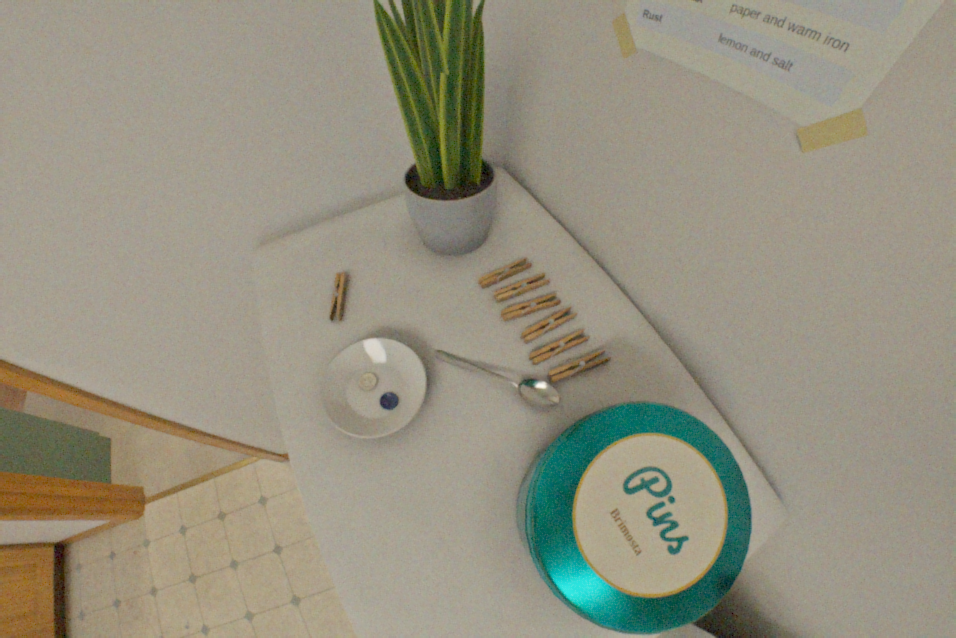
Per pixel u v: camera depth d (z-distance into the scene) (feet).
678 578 0.535
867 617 0.649
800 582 0.900
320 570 3.474
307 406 1.058
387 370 1.109
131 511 3.399
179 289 1.453
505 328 1.229
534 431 1.031
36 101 0.590
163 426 2.188
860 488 0.643
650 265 1.199
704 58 0.635
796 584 0.920
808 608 0.877
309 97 1.092
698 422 0.718
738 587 1.277
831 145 0.491
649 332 1.224
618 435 0.709
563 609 0.745
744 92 0.598
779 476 0.920
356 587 0.769
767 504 0.865
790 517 0.903
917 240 0.412
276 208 1.424
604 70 0.932
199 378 2.066
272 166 1.249
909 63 0.315
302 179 1.377
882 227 0.464
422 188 1.203
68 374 1.377
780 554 0.978
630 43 0.788
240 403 2.588
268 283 1.338
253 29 0.798
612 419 0.729
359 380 1.076
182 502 3.750
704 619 1.694
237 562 3.411
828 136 0.486
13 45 0.471
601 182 1.236
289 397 1.072
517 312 1.227
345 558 0.812
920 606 0.501
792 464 0.858
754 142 0.643
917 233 0.409
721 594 0.509
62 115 0.659
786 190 0.627
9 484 2.019
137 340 1.520
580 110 1.132
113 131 0.789
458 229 1.230
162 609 2.929
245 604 3.131
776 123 0.573
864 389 0.594
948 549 0.441
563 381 1.121
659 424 0.719
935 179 0.353
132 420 1.954
